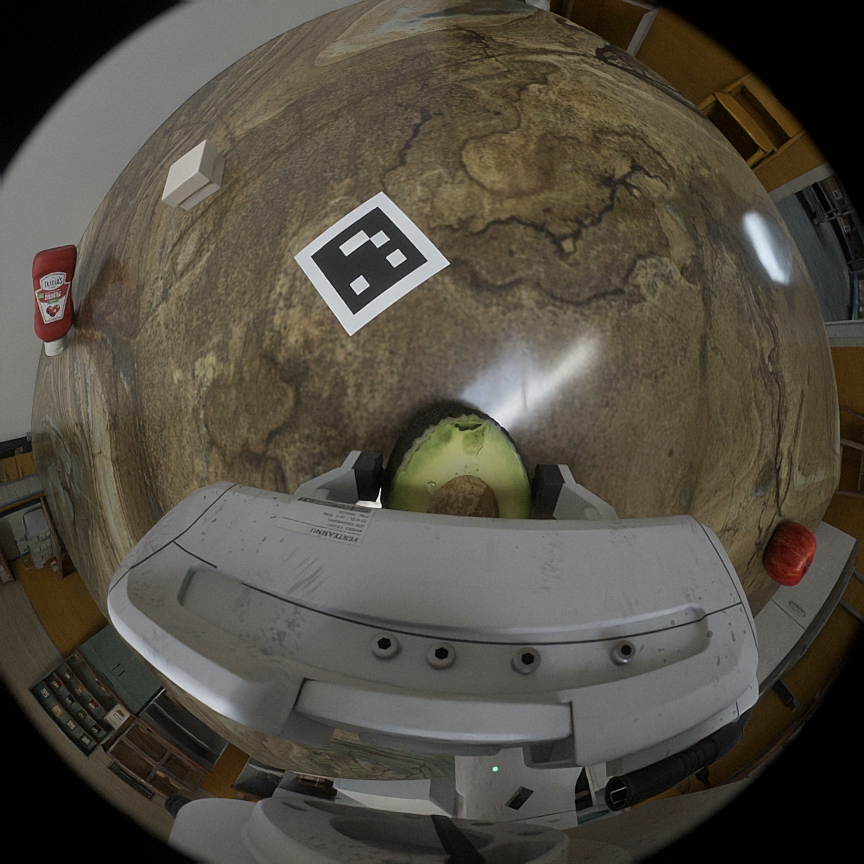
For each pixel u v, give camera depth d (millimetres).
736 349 139
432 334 168
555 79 116
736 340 138
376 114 145
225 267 176
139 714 881
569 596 58
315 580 64
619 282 149
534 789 103
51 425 257
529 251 154
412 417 176
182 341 188
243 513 83
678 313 145
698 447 156
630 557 65
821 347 103
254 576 63
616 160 130
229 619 52
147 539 60
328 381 179
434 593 62
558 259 153
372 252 164
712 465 155
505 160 144
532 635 52
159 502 216
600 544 71
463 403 172
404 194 156
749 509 152
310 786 977
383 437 180
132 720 833
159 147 162
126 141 126
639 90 97
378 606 59
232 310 180
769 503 147
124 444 215
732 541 159
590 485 170
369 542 77
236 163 161
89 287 201
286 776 1030
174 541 66
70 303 186
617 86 103
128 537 238
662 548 65
